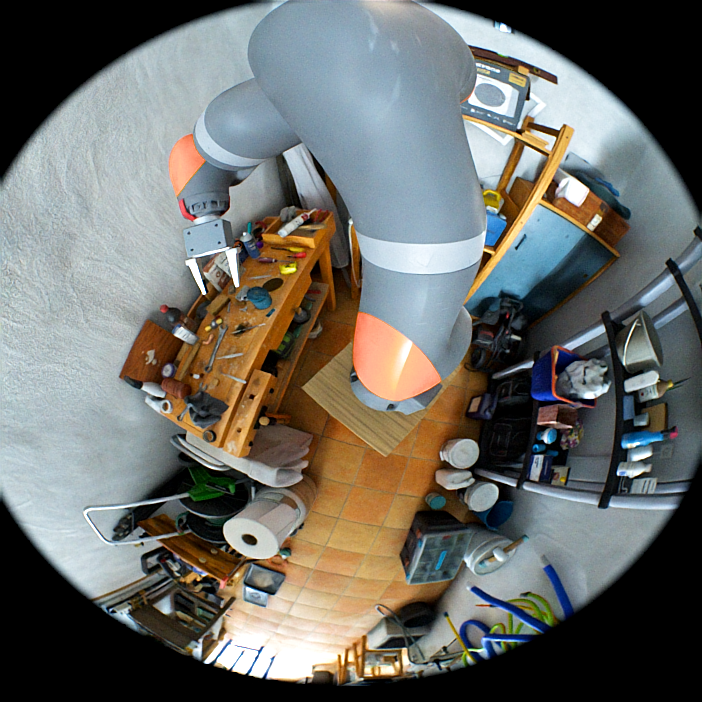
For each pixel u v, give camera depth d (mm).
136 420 660
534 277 1066
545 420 739
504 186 833
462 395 1487
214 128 111
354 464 1314
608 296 643
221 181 273
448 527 824
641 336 252
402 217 131
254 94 84
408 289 194
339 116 61
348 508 1162
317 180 1107
